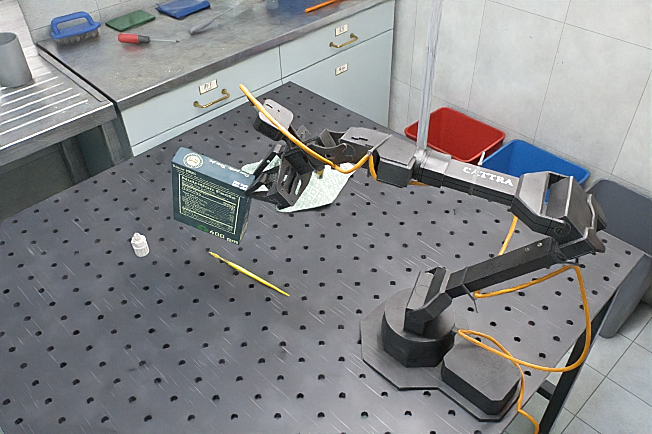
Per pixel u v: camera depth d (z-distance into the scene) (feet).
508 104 6.977
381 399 3.175
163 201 4.531
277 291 3.791
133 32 6.388
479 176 2.530
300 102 5.640
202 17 6.661
